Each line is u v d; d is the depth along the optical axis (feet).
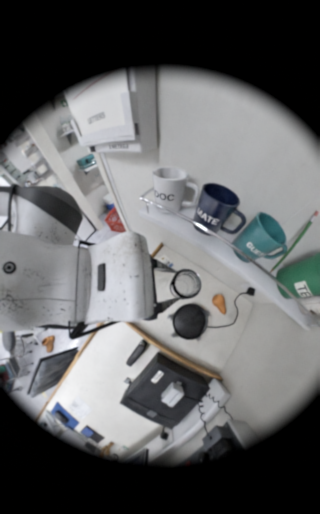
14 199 0.165
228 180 0.527
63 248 0.225
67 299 0.185
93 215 4.151
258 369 0.705
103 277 0.212
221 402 0.666
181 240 1.526
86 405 0.806
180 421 0.643
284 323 0.786
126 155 0.732
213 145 0.388
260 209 0.529
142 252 0.222
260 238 0.438
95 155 0.817
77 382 0.984
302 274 0.387
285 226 0.466
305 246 0.418
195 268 1.807
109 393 0.983
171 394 0.760
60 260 0.194
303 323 0.462
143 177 0.908
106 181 1.201
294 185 0.268
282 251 0.466
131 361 1.122
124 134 0.379
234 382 0.826
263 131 0.183
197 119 0.290
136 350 1.170
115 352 1.284
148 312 0.196
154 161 0.688
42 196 0.220
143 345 1.226
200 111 0.244
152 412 0.698
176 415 0.692
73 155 2.254
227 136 0.303
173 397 0.754
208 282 1.719
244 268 0.649
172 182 0.533
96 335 1.362
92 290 0.227
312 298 0.406
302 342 0.457
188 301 1.606
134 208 1.522
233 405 0.565
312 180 0.178
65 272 0.191
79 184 3.323
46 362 0.836
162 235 1.739
